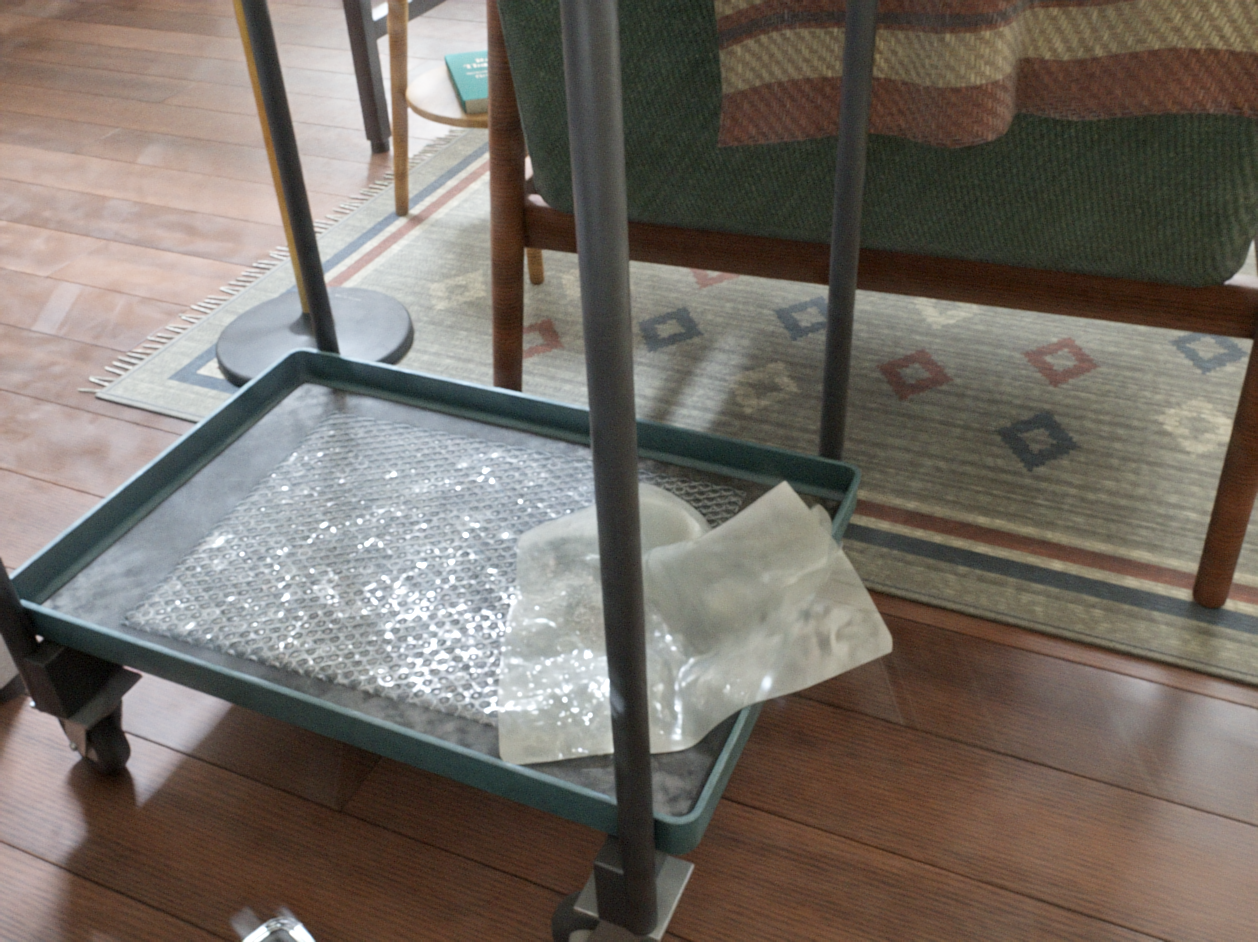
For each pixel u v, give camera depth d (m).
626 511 0.571
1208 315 1.050
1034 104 0.860
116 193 2.027
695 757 0.798
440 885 0.929
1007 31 0.805
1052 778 0.984
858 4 0.792
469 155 2.080
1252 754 0.995
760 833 0.954
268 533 1.005
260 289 1.717
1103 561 1.183
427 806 0.989
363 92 2.059
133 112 2.339
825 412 0.982
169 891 0.935
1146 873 0.911
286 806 0.995
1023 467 1.309
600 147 0.466
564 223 1.220
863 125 0.840
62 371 1.569
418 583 0.947
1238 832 0.936
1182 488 1.269
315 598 0.939
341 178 2.037
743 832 0.955
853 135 0.843
